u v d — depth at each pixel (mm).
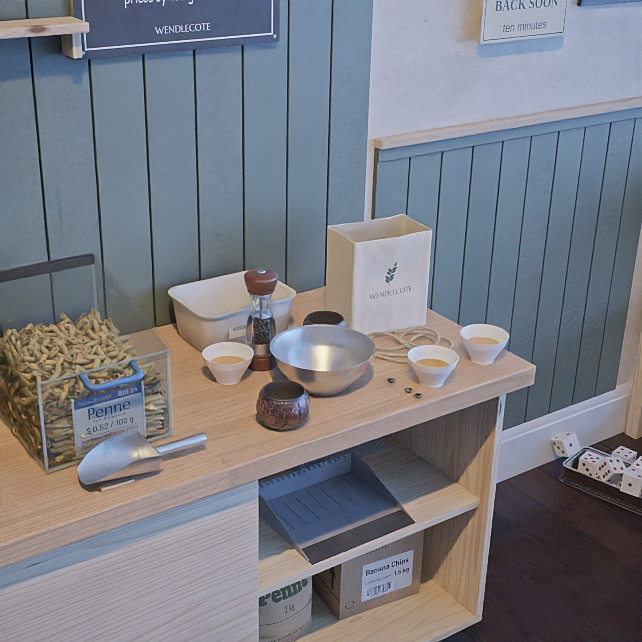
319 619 2192
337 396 1819
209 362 1815
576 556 2602
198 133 1955
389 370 1914
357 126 2160
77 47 1713
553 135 2543
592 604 2438
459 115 2360
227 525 1684
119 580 1596
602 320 2920
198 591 1699
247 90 1981
